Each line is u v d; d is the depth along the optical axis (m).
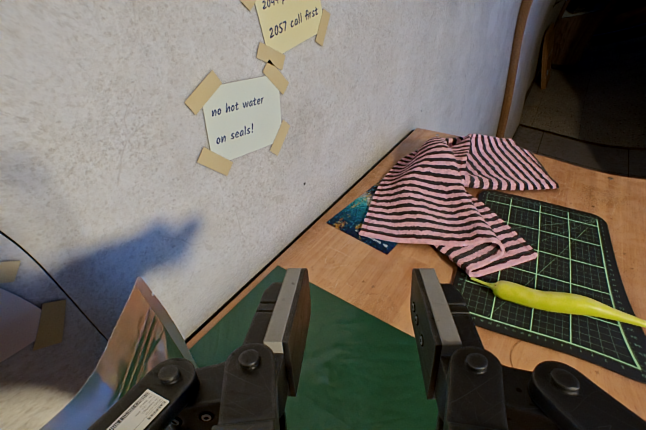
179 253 0.376
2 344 0.256
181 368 0.078
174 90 0.308
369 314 0.425
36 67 0.217
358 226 0.560
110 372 0.171
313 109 0.488
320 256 0.514
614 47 4.294
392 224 0.548
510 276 0.449
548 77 3.489
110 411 0.067
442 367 0.081
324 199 0.599
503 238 0.501
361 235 0.541
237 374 0.076
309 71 0.454
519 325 0.390
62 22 0.220
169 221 0.352
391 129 0.737
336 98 0.527
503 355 0.366
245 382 0.074
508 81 1.830
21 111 0.217
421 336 0.100
